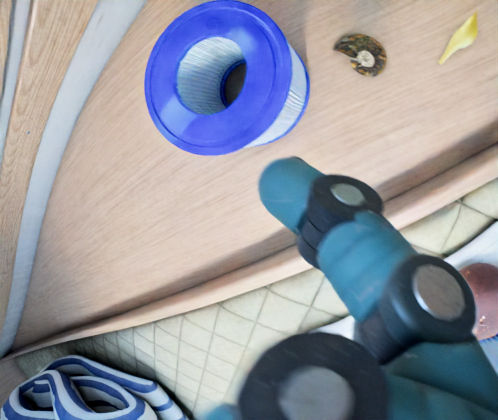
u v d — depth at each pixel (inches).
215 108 8.18
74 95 10.41
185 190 10.86
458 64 6.28
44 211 15.85
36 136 9.96
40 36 6.76
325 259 2.44
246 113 5.84
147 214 11.95
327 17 7.16
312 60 7.84
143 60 9.62
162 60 6.02
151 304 13.69
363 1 6.59
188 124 6.36
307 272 10.16
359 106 7.88
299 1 7.21
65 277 17.29
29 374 35.70
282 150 9.13
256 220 10.27
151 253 12.66
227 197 10.35
